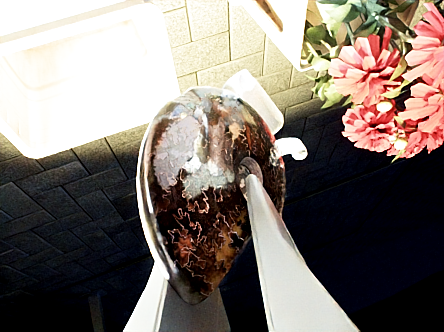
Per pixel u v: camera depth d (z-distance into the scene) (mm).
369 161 2162
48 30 408
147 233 94
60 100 606
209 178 103
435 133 502
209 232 99
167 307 91
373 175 2408
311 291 71
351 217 3100
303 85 1301
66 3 237
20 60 620
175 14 876
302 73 1241
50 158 1132
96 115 587
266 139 131
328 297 69
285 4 615
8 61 565
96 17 414
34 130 572
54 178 1219
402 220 4034
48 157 1125
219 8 907
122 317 3070
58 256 1709
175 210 95
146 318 89
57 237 1555
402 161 2342
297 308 70
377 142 510
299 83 1281
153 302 92
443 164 2802
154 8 431
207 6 889
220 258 99
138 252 2031
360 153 2009
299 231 2869
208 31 952
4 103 504
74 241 1641
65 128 578
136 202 1553
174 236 94
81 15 436
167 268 94
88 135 570
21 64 619
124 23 681
